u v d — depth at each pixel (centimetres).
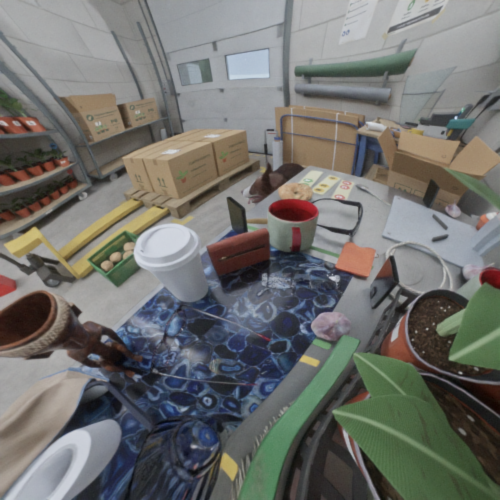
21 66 180.2
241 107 242.7
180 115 294.0
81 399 24.0
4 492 18.8
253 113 244.3
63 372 28.9
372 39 141.0
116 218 193.6
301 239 44.4
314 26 150.3
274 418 23.7
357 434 9.0
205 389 28.6
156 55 230.9
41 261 129.8
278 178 109.0
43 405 22.8
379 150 127.0
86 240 174.6
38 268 129.1
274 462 16.7
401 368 14.8
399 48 137.4
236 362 32.2
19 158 190.1
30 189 214.9
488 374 18.2
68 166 200.6
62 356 103.0
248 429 23.4
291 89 199.5
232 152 214.1
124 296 138.9
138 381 28.9
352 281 42.2
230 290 42.2
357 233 51.8
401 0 128.9
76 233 193.9
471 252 43.9
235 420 24.4
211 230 181.5
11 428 20.9
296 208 48.3
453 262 42.3
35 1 182.2
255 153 298.4
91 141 225.0
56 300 19.2
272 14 152.5
